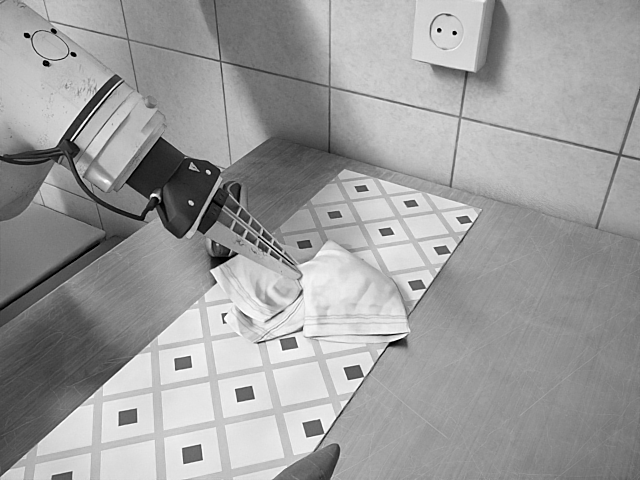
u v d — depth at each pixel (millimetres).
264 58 948
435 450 538
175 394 584
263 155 955
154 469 521
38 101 532
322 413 566
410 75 836
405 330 637
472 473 520
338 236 782
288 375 602
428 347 635
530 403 578
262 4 899
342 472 522
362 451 538
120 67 1126
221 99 1038
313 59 903
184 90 1072
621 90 710
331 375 602
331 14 850
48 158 616
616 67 700
